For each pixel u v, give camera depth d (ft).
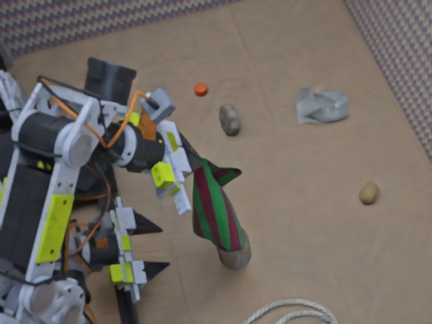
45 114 2.333
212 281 4.165
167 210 4.467
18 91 3.314
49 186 2.304
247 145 4.747
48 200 2.300
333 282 4.133
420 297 4.058
